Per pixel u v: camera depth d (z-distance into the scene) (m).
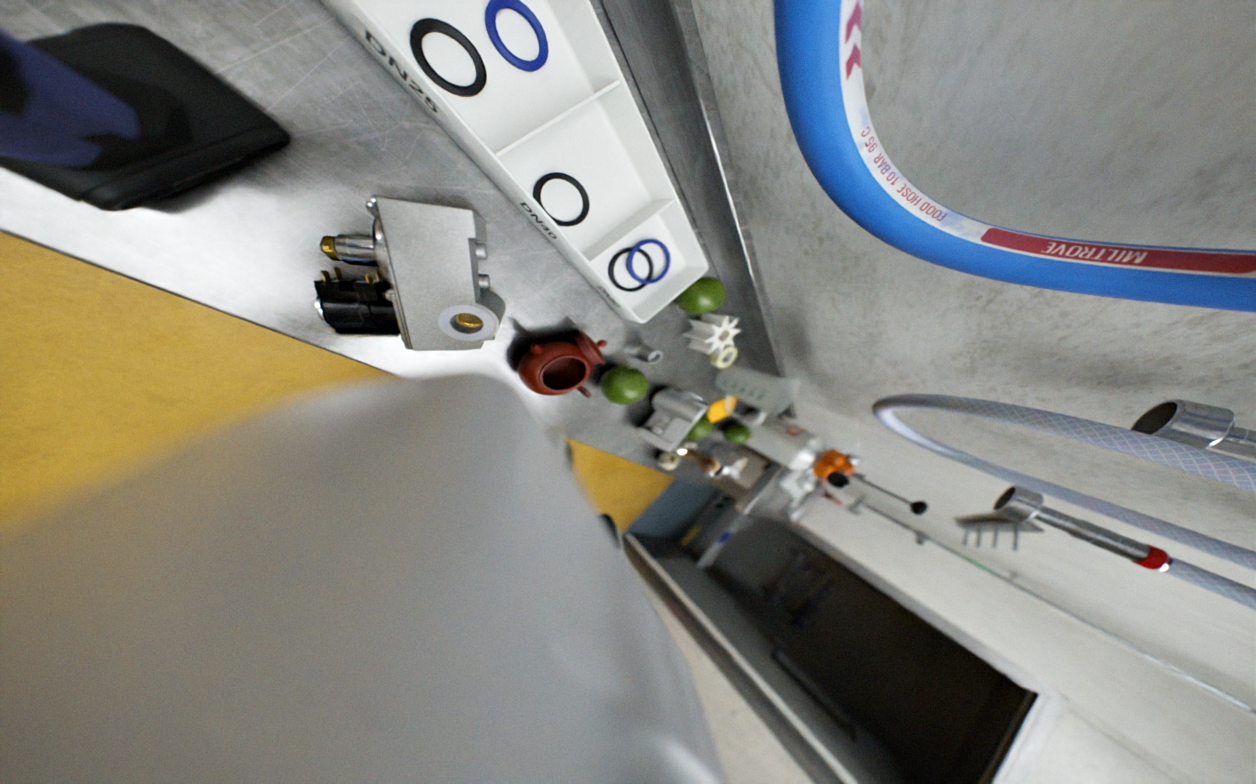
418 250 0.169
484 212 0.238
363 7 0.140
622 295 0.357
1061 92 0.177
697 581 2.590
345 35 0.162
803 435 0.710
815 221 0.344
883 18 0.190
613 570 0.065
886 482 1.188
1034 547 0.895
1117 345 0.281
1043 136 0.196
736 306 0.502
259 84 0.154
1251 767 1.074
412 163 0.201
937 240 0.211
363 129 0.181
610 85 0.217
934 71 0.197
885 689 2.884
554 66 0.219
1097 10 0.151
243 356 0.728
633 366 0.436
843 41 0.149
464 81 0.195
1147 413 0.299
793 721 1.597
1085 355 0.306
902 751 2.638
